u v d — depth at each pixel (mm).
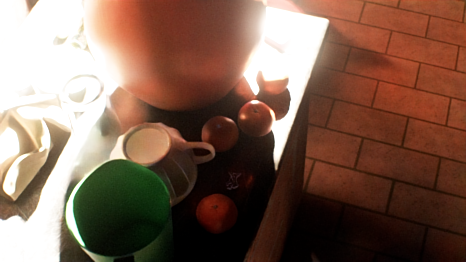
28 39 1034
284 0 1444
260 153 868
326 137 1556
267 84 905
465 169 1475
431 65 1680
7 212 832
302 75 950
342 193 1457
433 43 1729
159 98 830
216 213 774
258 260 1039
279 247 1274
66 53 985
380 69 1681
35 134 835
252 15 800
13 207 837
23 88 946
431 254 1348
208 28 760
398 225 1397
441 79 1648
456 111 1581
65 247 796
